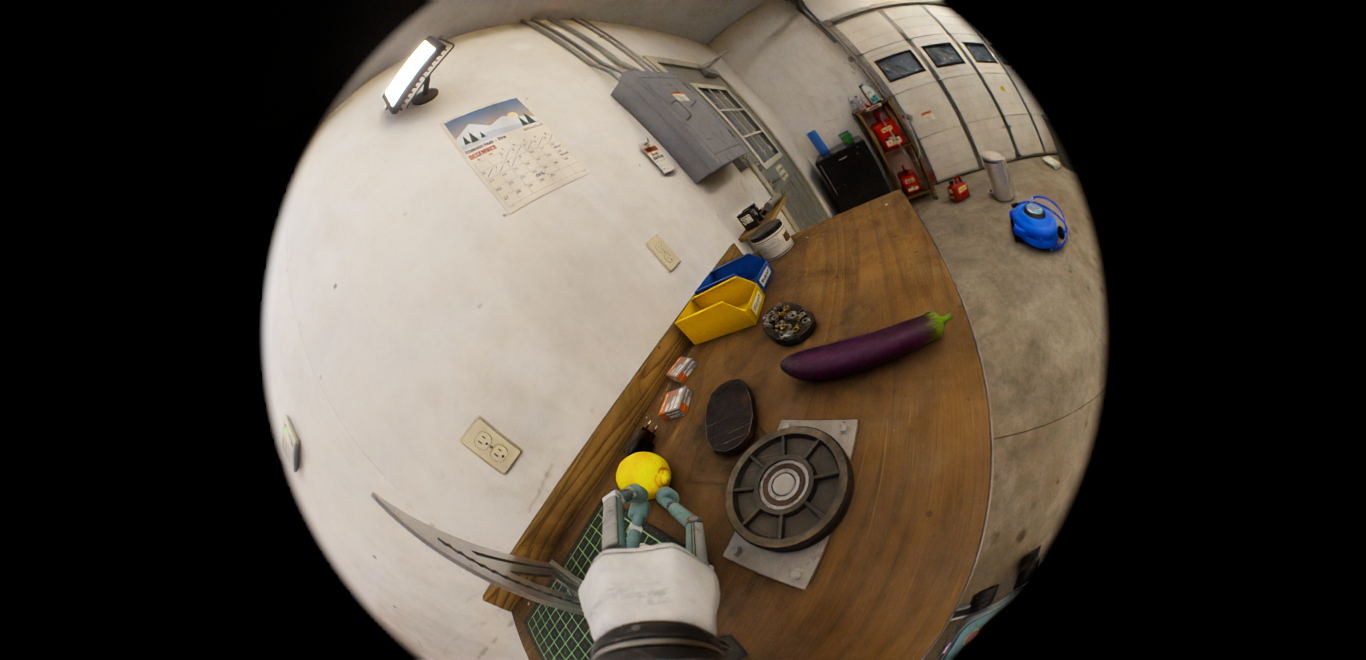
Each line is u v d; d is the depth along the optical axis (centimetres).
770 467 23.4
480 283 41.9
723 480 30.1
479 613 20.5
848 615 9.2
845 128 188.6
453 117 35.3
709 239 87.7
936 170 154.9
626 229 66.7
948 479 12.1
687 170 86.7
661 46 109.7
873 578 10.8
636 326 63.3
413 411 29.4
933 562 7.9
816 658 6.8
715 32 150.0
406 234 31.1
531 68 50.8
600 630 6.1
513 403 42.6
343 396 17.9
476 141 41.1
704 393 48.1
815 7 83.1
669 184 80.9
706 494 29.9
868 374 26.6
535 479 41.5
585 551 32.5
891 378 23.8
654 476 32.1
